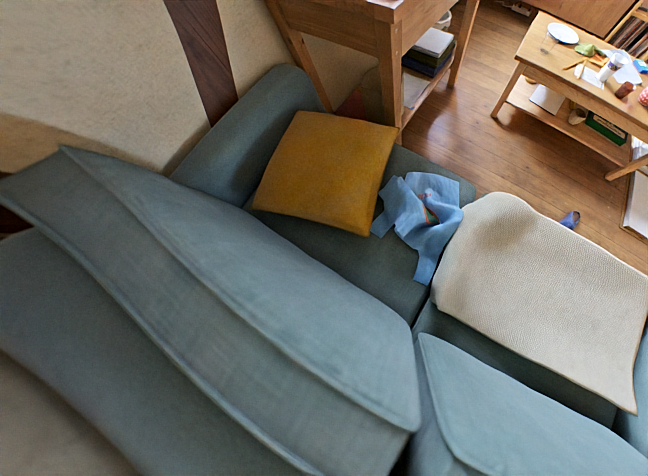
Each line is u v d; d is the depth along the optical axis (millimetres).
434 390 260
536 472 167
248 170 620
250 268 247
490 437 191
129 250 204
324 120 604
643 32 1280
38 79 305
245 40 546
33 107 312
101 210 217
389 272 590
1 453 185
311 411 169
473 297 535
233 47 528
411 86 1106
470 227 543
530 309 536
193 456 185
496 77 1426
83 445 198
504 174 1191
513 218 553
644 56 1319
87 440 201
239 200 643
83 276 239
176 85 455
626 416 482
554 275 562
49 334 214
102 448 200
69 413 210
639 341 508
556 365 463
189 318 187
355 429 168
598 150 1098
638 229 1073
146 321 183
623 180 1212
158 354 216
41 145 330
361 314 332
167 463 182
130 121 407
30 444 191
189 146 563
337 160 552
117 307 230
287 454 156
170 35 395
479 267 557
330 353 197
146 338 221
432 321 562
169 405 198
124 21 337
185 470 181
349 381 182
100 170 237
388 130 628
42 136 327
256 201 556
